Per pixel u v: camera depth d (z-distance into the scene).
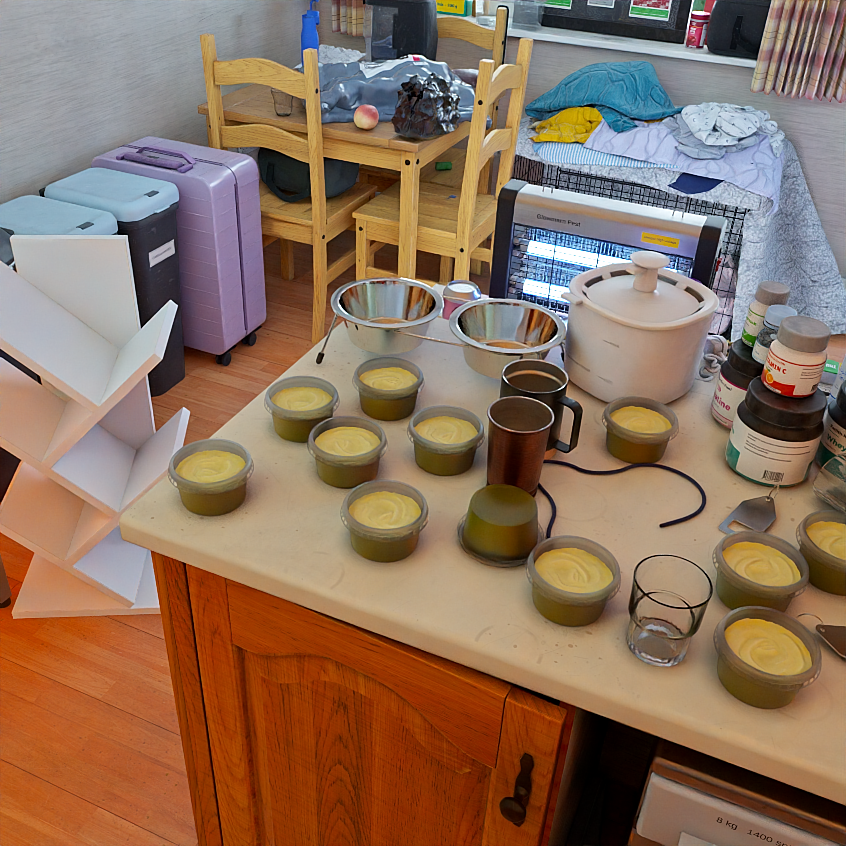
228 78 2.917
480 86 2.760
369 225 3.167
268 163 3.200
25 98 2.668
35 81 2.685
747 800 0.880
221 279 2.923
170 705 1.961
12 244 1.886
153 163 2.808
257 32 3.633
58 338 1.887
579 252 1.566
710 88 3.494
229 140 3.048
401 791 1.113
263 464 1.172
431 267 3.889
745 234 3.045
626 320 1.234
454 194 3.346
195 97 3.383
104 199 2.597
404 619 0.961
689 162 3.090
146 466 2.060
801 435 1.131
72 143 2.882
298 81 2.821
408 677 0.995
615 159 3.133
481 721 0.970
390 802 1.137
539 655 0.924
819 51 3.185
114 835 1.711
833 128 3.390
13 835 1.703
